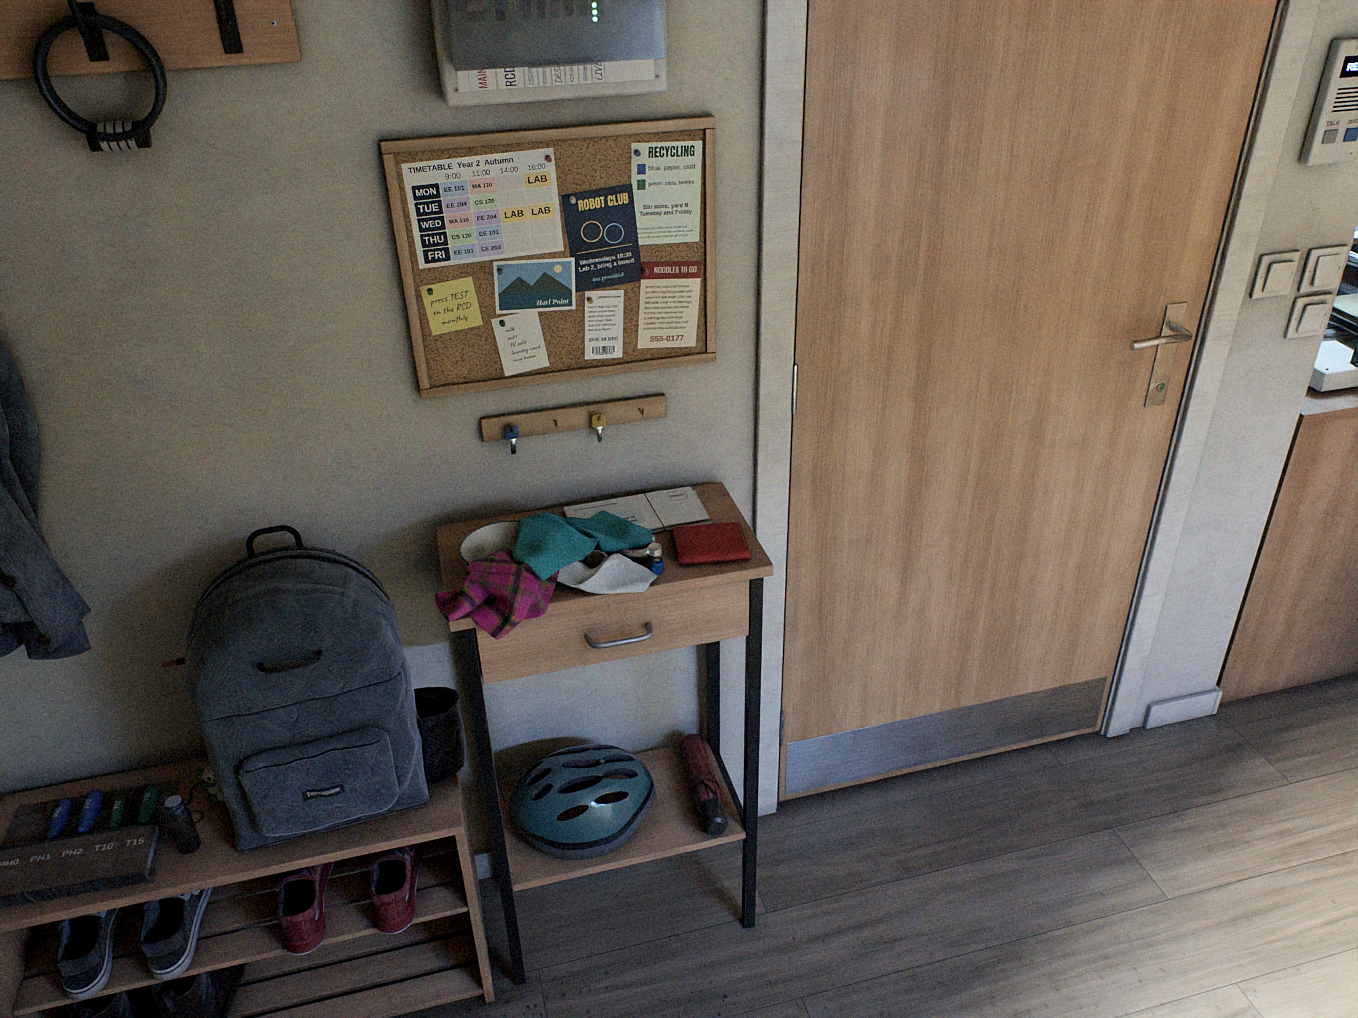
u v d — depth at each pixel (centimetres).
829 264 172.1
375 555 176.1
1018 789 236.2
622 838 189.9
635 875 218.2
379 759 163.2
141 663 174.6
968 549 210.7
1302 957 199.2
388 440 166.7
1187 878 215.0
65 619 153.1
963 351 187.3
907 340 183.1
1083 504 212.9
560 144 150.4
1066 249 182.5
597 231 157.9
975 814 230.3
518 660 160.0
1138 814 229.5
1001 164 171.4
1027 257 181.2
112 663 173.3
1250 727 251.5
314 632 150.7
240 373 155.5
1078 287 187.0
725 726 216.7
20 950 172.3
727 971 199.0
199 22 131.0
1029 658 231.2
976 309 183.7
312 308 153.6
